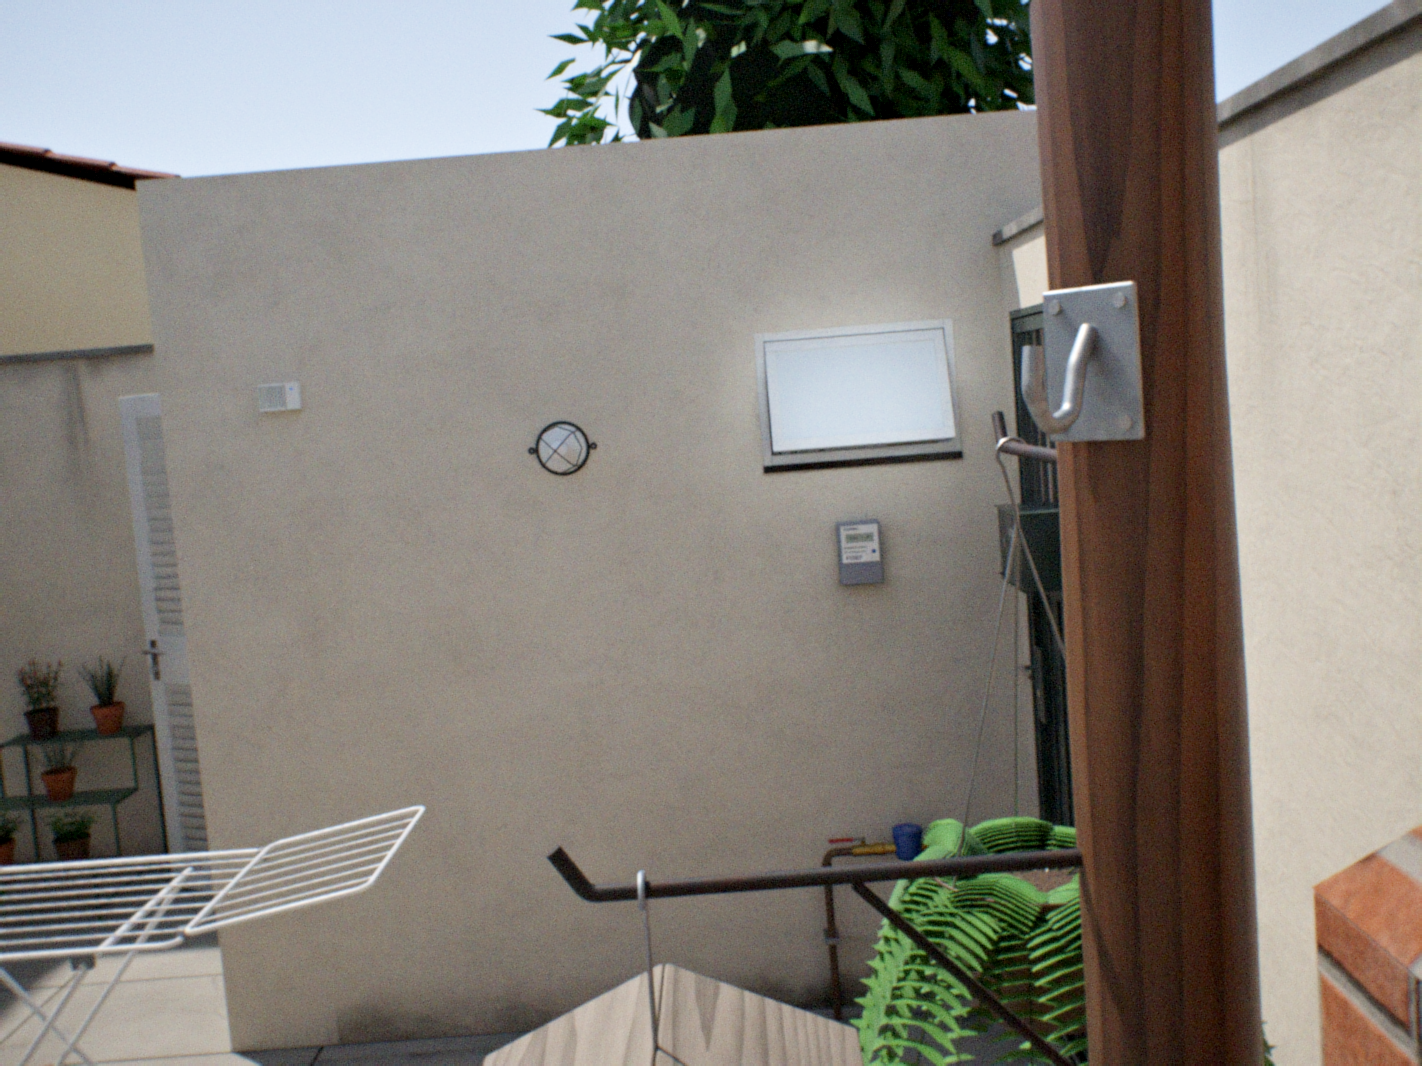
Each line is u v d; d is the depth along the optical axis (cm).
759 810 406.5
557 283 394.1
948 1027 393.2
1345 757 190.2
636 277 393.9
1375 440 174.3
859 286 394.0
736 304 394.5
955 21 843.0
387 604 401.8
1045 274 340.5
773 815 406.7
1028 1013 109.5
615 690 403.7
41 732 573.0
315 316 395.1
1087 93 76.2
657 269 393.7
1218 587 77.9
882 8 805.0
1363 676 182.8
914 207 392.1
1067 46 76.7
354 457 398.3
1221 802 78.4
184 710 552.1
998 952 111.9
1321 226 185.0
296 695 404.1
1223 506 78.0
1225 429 78.5
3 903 564.4
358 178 391.9
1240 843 79.5
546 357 395.9
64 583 585.3
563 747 405.1
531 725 404.6
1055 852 83.5
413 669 403.4
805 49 762.3
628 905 409.0
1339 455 184.9
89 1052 420.4
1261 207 204.5
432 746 405.2
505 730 404.8
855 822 406.8
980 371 395.9
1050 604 374.6
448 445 398.0
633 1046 86.3
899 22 824.0
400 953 410.4
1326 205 183.0
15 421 579.7
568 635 402.4
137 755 591.3
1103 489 78.2
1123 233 76.0
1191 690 77.5
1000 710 403.9
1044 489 364.8
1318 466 191.7
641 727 404.6
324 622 402.3
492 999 411.5
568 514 399.5
